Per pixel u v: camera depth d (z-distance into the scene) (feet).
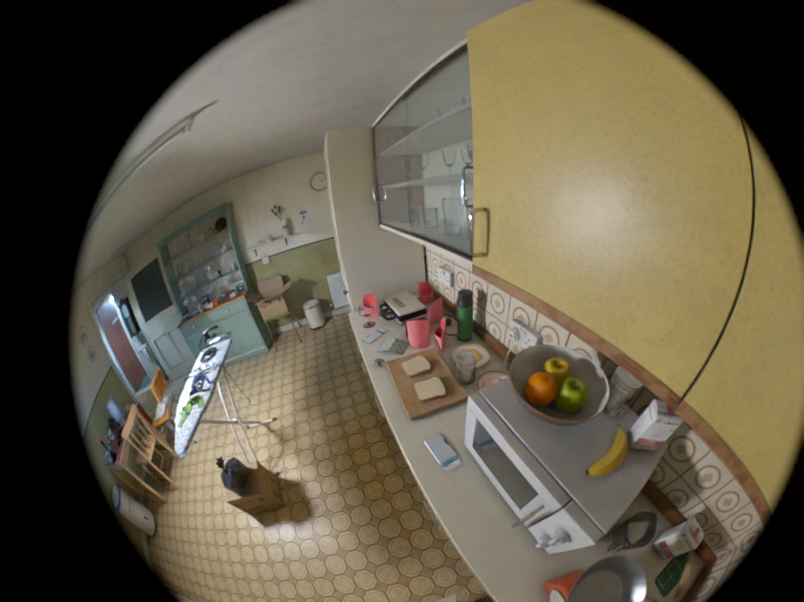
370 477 4.658
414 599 2.351
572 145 0.683
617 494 1.022
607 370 1.946
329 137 2.754
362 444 5.389
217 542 2.102
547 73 0.496
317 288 9.725
